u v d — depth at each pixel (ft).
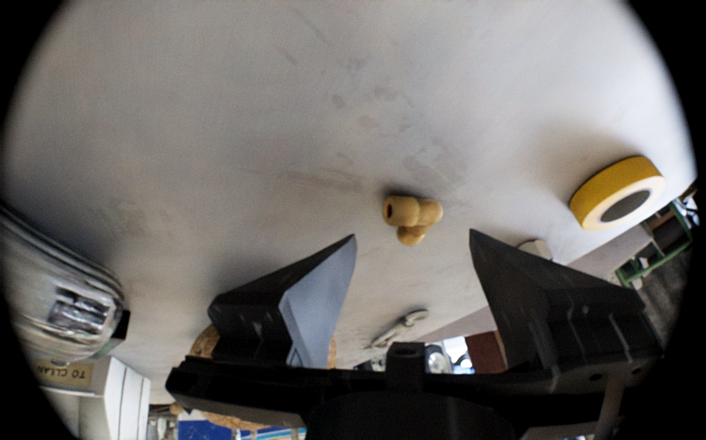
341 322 1.201
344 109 0.398
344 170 0.492
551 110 0.444
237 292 0.335
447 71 0.371
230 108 0.372
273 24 0.300
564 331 0.242
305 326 0.365
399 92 0.388
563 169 0.574
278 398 0.320
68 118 0.339
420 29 0.324
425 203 0.554
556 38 0.346
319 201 0.549
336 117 0.406
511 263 0.333
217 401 0.308
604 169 0.590
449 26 0.324
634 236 2.319
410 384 0.215
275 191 0.510
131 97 0.336
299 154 0.451
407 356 0.238
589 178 0.614
